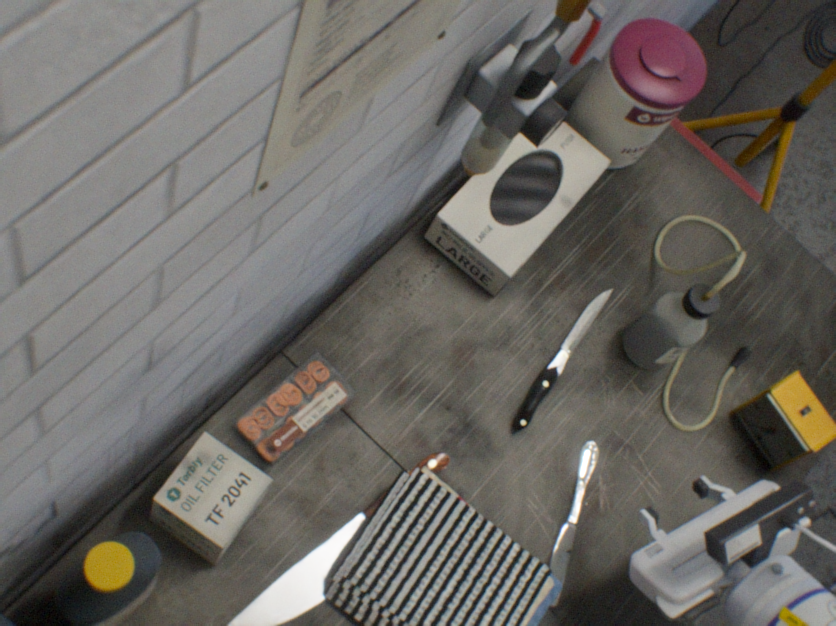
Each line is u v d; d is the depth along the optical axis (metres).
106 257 0.709
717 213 1.687
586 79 1.716
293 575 1.353
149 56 0.546
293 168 0.900
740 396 1.588
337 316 1.488
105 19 0.485
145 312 0.870
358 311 1.498
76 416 0.938
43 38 0.457
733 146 2.882
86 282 0.714
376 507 1.375
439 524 1.379
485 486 1.454
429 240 1.555
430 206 1.634
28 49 0.454
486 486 1.455
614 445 1.517
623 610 1.440
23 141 0.508
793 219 2.846
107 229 0.674
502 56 1.166
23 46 0.449
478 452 1.468
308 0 0.650
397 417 1.459
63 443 0.971
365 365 1.474
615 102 1.538
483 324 1.534
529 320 1.552
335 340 1.476
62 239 0.630
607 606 1.437
